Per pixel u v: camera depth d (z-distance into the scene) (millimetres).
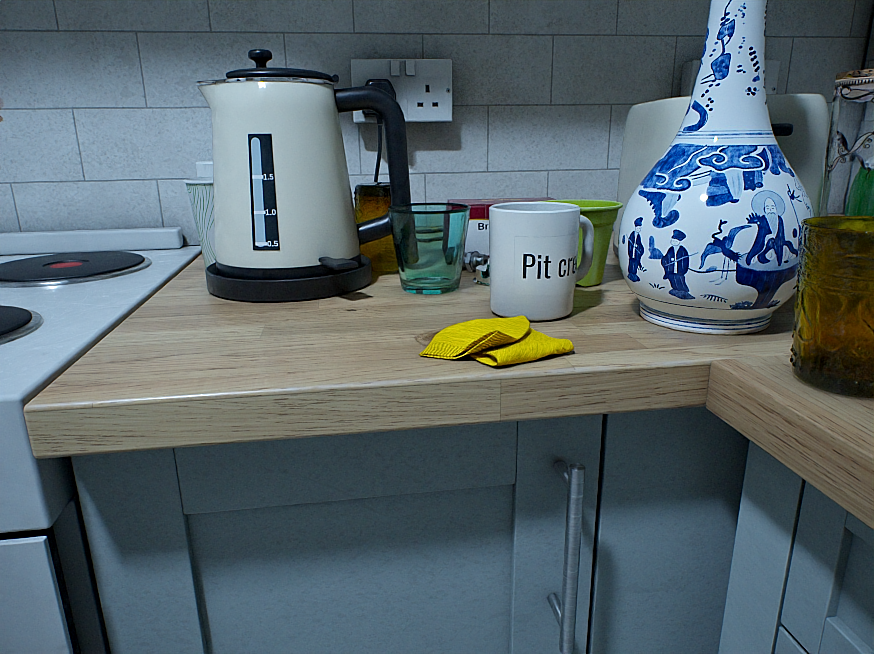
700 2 971
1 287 701
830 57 1026
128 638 493
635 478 520
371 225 696
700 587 565
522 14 938
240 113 602
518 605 540
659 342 491
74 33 860
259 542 494
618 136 1012
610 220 648
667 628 573
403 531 511
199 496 467
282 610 516
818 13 1003
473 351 454
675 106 618
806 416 361
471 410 435
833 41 1019
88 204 925
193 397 404
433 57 937
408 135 964
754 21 467
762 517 467
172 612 492
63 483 452
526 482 506
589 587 546
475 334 485
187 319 572
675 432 513
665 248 487
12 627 440
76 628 497
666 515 536
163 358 471
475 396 433
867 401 378
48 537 456
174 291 679
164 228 928
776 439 386
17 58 858
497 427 487
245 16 884
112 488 455
